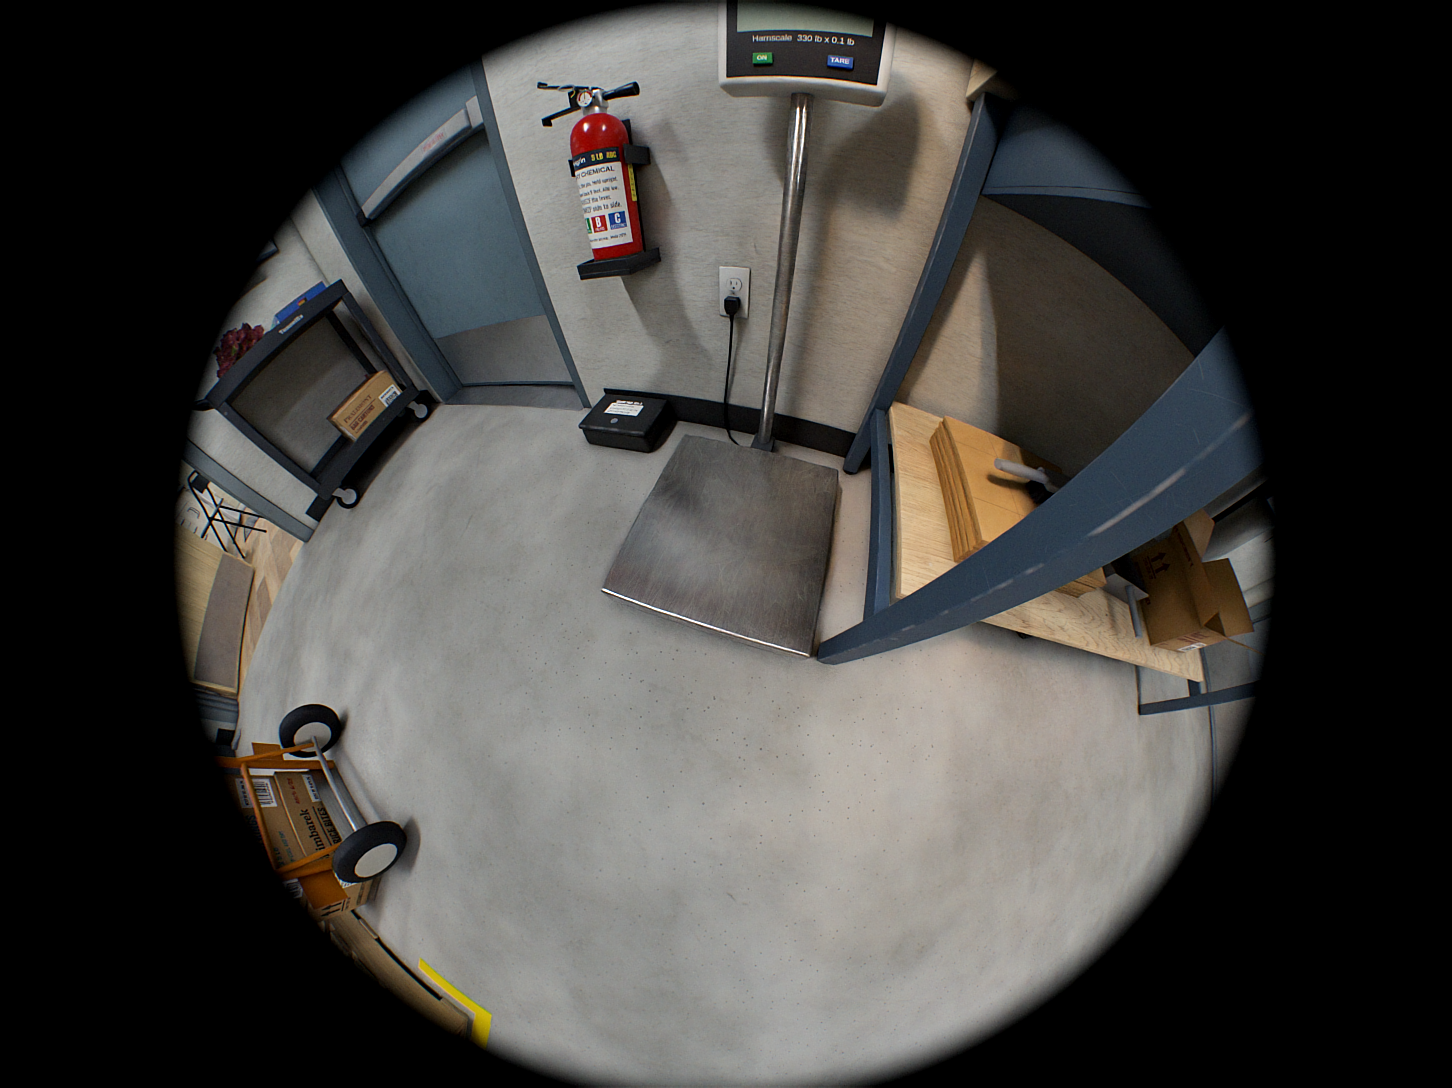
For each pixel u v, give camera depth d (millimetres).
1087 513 87
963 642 566
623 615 608
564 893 322
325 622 535
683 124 212
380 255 424
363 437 731
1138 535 66
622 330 653
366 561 659
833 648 473
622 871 361
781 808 430
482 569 655
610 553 679
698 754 481
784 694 534
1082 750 387
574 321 645
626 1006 187
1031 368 384
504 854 345
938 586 224
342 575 628
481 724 476
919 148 166
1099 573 294
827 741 488
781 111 175
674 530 618
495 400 1044
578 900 318
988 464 395
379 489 830
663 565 580
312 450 645
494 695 510
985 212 206
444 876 282
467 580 639
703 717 514
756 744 490
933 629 241
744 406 790
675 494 663
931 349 470
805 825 411
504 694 513
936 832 374
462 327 809
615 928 294
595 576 651
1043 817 332
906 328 411
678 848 392
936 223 263
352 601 584
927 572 377
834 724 503
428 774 399
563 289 556
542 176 288
